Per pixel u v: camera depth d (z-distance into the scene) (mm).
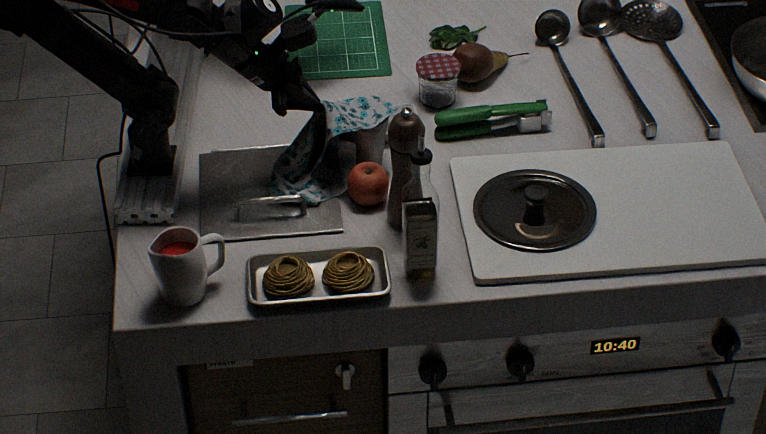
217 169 2152
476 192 2097
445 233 2045
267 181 2129
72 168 3654
